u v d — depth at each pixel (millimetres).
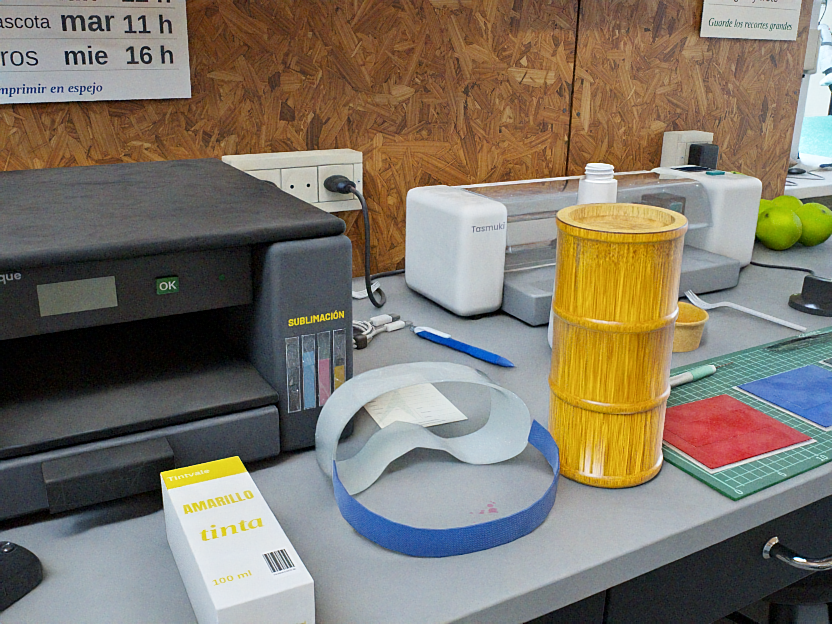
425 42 1028
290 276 567
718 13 1256
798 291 1047
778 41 1349
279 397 594
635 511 552
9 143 827
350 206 997
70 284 532
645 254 519
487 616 460
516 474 596
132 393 578
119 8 836
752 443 636
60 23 813
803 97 1864
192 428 553
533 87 1130
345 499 503
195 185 700
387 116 1032
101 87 850
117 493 512
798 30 1366
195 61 895
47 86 824
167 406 560
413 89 1039
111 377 604
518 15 1084
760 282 1083
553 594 484
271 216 587
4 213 584
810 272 1129
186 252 566
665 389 571
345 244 582
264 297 583
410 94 1039
